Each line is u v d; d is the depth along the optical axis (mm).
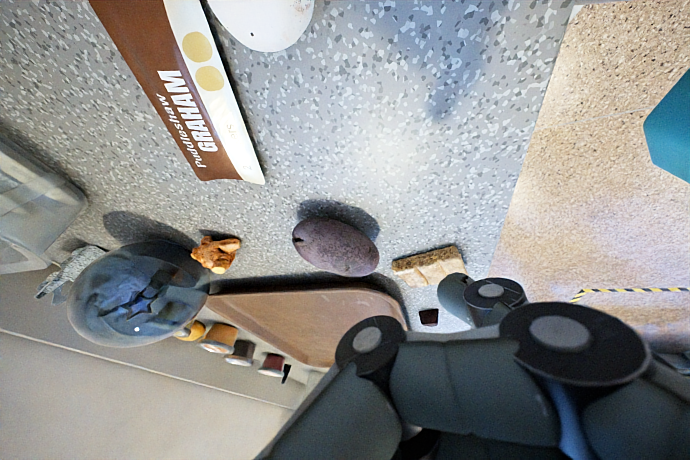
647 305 1700
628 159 949
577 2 373
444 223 179
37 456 321
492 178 144
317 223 169
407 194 162
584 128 885
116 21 103
